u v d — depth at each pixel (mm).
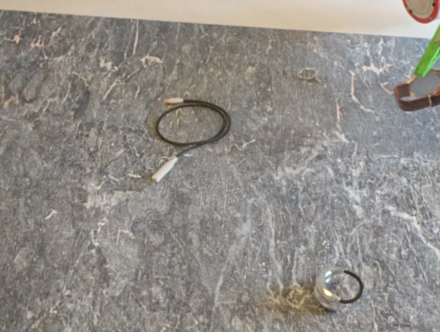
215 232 1275
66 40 1641
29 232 1288
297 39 1620
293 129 1436
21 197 1342
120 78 1551
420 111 1458
